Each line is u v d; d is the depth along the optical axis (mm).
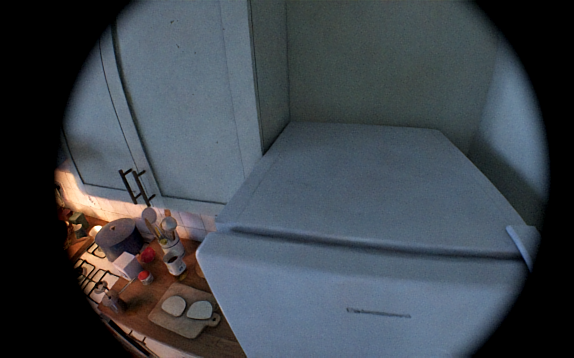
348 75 706
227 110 512
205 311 916
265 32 486
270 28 515
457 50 602
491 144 623
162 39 445
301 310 306
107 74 503
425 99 698
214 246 293
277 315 329
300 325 335
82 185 782
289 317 325
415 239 294
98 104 567
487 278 236
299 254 281
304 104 782
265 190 402
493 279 233
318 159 510
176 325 862
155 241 1308
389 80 690
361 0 586
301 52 694
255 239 305
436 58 628
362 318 291
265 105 539
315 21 638
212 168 612
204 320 892
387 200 372
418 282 242
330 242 311
